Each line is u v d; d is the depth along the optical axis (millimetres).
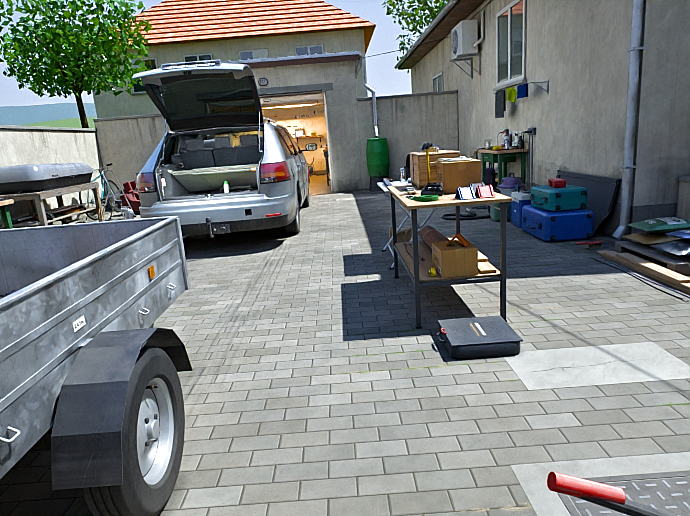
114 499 1414
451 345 2581
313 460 1876
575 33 5401
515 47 7143
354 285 4035
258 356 2831
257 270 4756
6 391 1216
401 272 4304
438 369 2511
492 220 6334
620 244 4300
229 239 6446
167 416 1813
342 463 1845
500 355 2591
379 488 1700
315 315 3418
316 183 13606
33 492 1819
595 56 5032
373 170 10533
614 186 4791
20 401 1264
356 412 2179
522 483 1669
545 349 2638
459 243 3118
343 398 2304
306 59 10288
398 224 6568
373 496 1665
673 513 1495
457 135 10833
